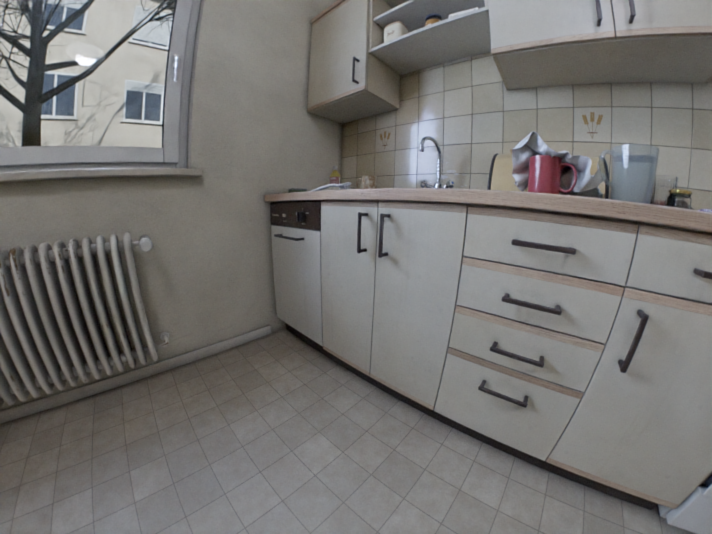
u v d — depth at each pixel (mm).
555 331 491
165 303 962
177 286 997
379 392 995
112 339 700
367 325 916
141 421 671
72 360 585
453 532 428
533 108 822
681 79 412
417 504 515
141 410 720
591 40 441
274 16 1005
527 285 523
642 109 545
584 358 442
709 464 222
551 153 449
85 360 663
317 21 1147
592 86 643
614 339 394
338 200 939
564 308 468
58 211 580
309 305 1162
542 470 557
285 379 1048
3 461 313
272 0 962
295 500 519
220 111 977
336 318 1037
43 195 529
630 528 306
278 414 839
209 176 1021
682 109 448
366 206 824
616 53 447
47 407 561
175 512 414
